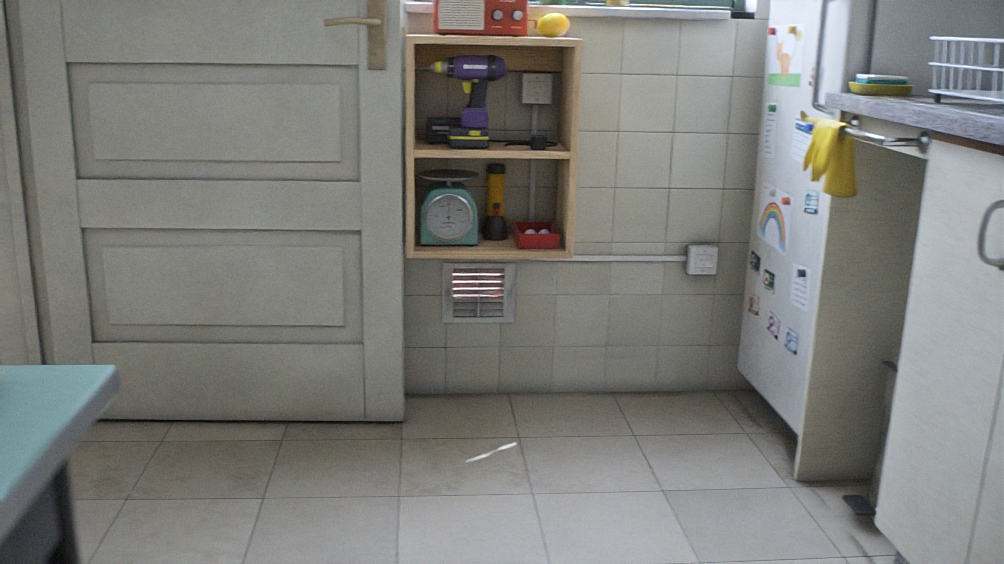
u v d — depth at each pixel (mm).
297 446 2317
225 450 2284
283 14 2168
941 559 1556
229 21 2166
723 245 2616
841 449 2176
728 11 2405
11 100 2224
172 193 2269
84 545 1851
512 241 2463
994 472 1411
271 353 2391
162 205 2276
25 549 655
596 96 2476
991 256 1421
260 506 2025
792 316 2244
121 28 2159
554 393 2689
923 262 1621
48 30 2151
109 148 2237
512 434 2414
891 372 1949
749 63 2484
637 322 2658
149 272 2324
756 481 2186
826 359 2109
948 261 1542
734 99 2507
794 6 2219
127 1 2143
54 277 2311
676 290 2641
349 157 2276
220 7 2157
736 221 2600
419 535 1927
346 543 1890
